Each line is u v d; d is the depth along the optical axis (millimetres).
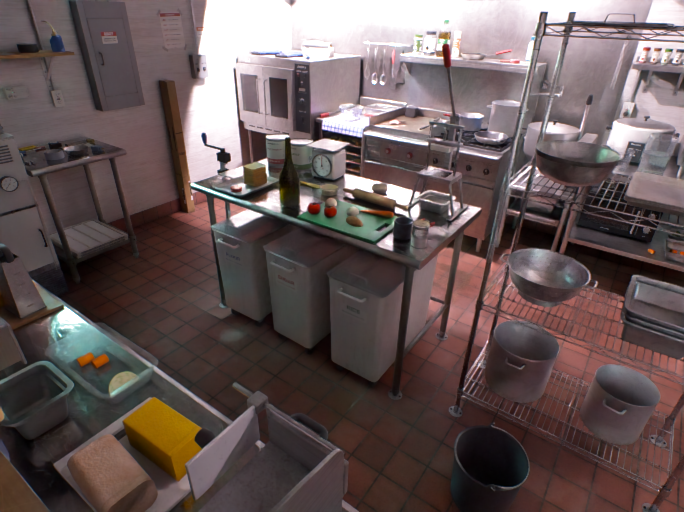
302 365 2571
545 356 2222
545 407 2337
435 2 3927
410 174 3817
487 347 2520
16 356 966
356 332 2254
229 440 842
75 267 3201
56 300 1547
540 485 1953
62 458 1015
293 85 4113
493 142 3405
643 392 1986
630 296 1725
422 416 2268
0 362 942
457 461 1748
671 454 1912
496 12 3678
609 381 2078
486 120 3995
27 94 3063
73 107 3357
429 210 2322
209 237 3951
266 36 4670
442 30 3987
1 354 939
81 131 3457
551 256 2052
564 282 2001
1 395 1092
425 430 2193
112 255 3635
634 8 3162
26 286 1443
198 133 4347
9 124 3061
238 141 4800
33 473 995
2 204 2670
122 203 3348
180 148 4090
